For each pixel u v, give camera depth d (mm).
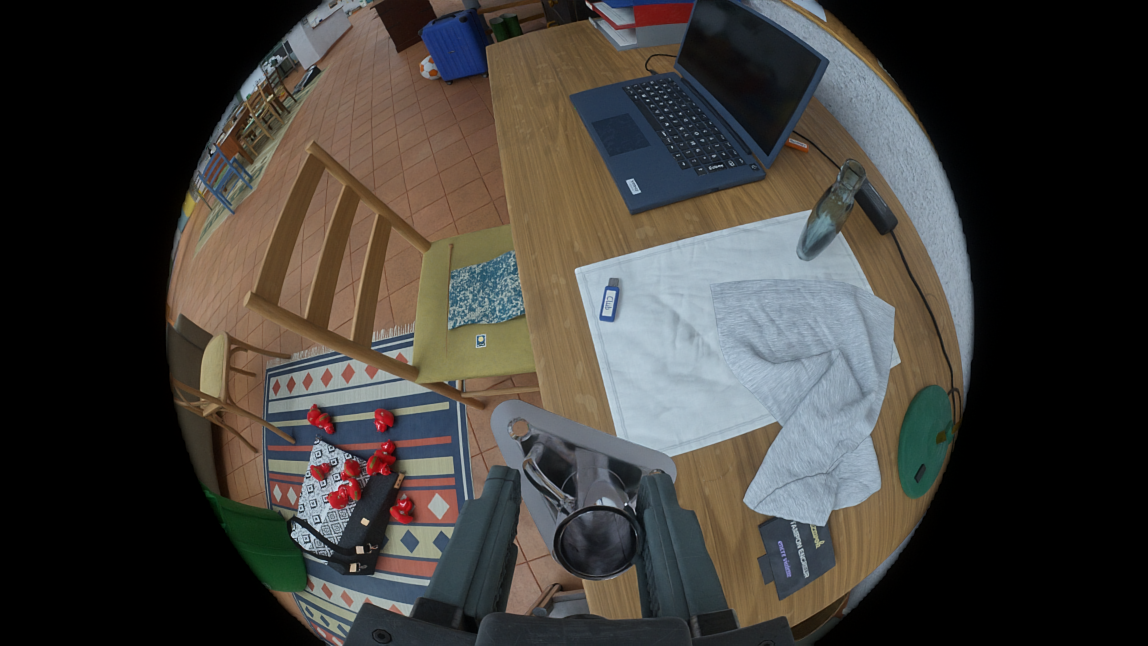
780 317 401
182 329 1159
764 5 513
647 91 581
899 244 399
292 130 2757
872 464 299
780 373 360
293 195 510
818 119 520
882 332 361
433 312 853
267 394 1435
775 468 330
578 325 450
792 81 346
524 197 548
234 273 1966
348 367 1384
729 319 413
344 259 1644
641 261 467
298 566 992
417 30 2678
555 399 420
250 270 1892
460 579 74
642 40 666
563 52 727
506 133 624
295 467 1250
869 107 405
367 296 697
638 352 422
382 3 2137
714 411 380
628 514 113
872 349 357
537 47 763
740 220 465
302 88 3497
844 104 481
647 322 434
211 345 1044
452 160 1753
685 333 420
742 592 292
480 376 778
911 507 254
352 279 1577
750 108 446
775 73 368
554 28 805
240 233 2184
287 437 1261
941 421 265
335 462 1167
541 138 598
